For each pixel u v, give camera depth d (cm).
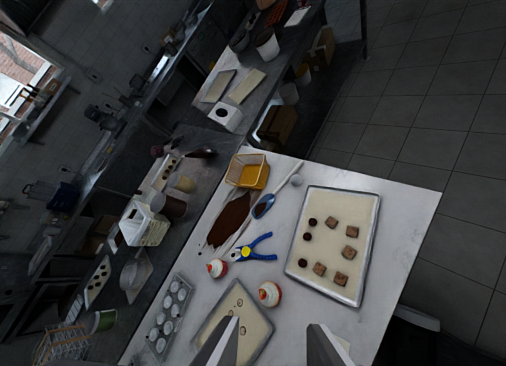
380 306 40.9
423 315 85.0
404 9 177.3
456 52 137.0
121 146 206.2
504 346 80.0
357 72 178.3
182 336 65.3
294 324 48.4
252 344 51.5
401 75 153.1
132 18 228.1
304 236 53.1
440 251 101.6
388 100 150.8
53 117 207.1
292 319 49.0
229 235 71.3
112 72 230.5
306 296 49.4
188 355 61.2
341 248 48.9
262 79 100.2
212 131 108.4
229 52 139.8
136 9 228.2
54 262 248.3
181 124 137.9
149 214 89.2
